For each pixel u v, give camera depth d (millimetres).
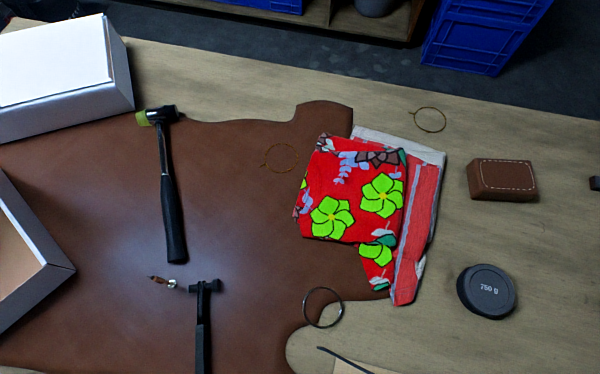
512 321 449
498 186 492
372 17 1752
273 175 538
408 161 532
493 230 501
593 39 1828
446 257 485
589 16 1902
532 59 1770
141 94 610
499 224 505
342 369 422
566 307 456
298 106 594
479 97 1668
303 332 445
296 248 489
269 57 1784
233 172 541
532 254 486
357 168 522
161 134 549
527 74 1728
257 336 441
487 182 495
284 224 504
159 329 445
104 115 579
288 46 1816
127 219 509
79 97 525
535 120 583
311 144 562
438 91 1685
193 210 514
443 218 509
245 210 514
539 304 458
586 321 449
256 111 593
